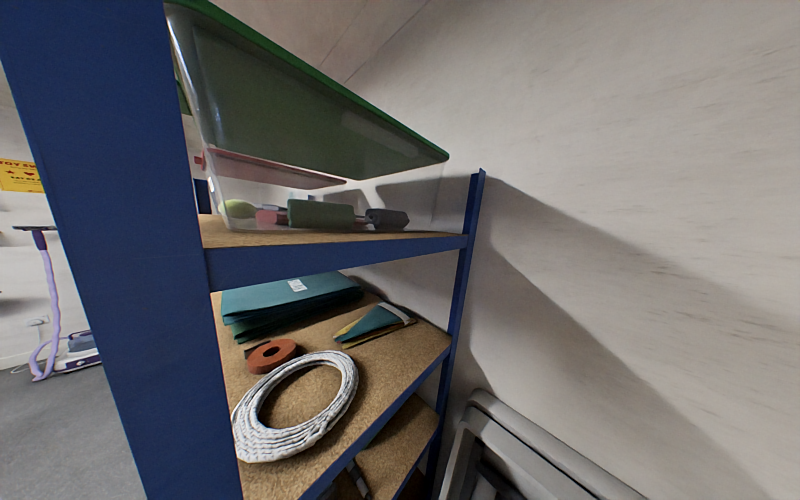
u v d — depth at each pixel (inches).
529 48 12.35
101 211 2.81
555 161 12.00
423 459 24.03
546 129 12.16
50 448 36.02
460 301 15.93
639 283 10.08
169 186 3.24
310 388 11.53
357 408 10.49
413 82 19.20
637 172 9.75
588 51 10.53
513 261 14.31
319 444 8.73
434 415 19.95
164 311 3.49
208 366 4.14
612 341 11.01
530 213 13.23
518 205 13.70
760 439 8.14
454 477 15.16
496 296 15.48
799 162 7.06
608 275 10.86
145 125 2.94
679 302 9.25
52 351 49.63
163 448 3.86
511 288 14.60
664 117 9.02
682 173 8.83
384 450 16.66
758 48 7.37
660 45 8.90
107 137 2.73
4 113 46.00
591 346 11.68
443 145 17.51
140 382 3.45
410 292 22.63
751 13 7.40
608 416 11.46
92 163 2.69
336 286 22.34
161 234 3.28
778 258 7.50
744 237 7.94
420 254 9.86
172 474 4.05
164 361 3.62
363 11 19.71
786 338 7.55
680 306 9.24
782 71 7.11
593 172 10.87
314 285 22.72
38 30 2.27
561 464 11.77
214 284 4.00
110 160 2.79
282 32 22.70
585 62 10.65
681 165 8.83
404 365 13.82
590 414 12.04
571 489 10.72
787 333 7.52
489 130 14.58
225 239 5.09
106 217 2.85
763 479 8.18
